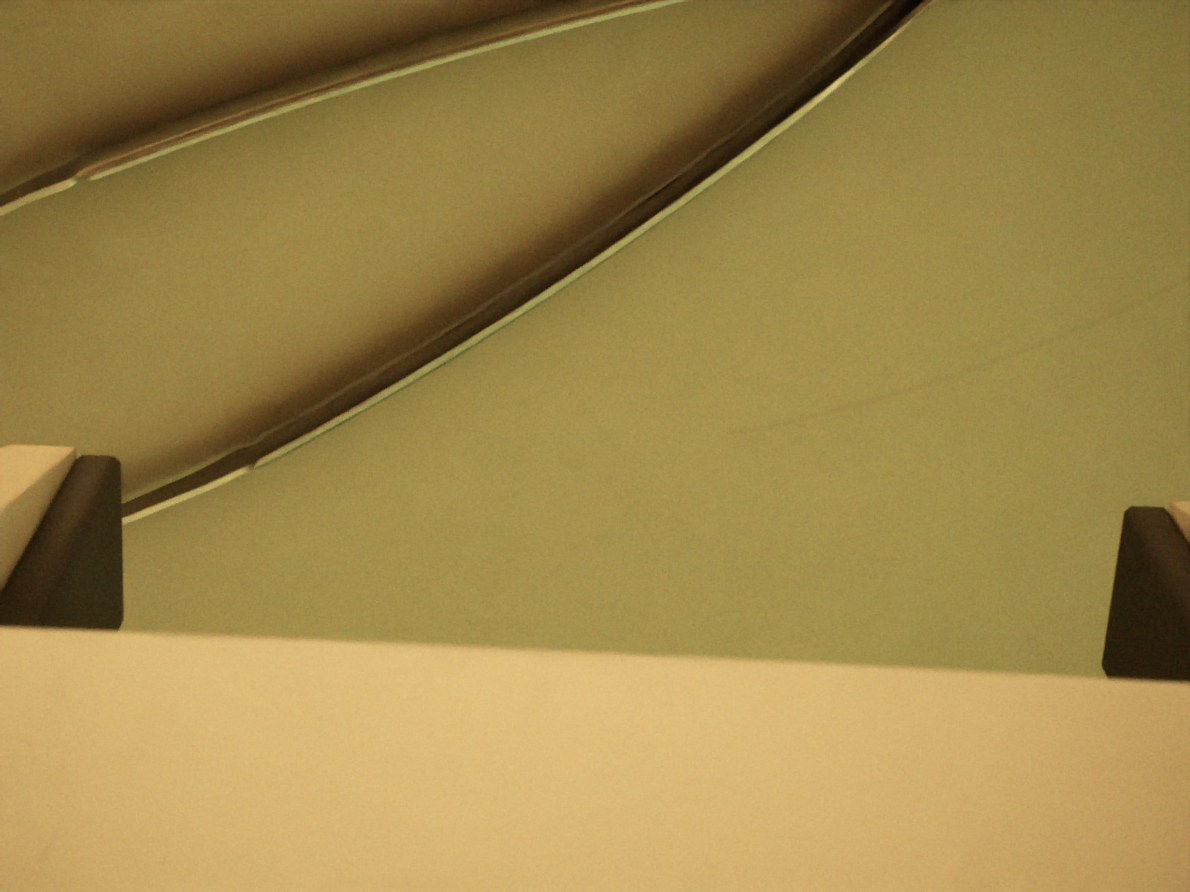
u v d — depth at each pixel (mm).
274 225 187
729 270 197
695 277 196
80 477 98
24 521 91
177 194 185
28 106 179
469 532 205
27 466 96
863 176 195
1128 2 191
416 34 182
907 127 193
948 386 206
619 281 195
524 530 205
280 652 51
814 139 192
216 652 51
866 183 195
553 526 206
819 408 205
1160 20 193
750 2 186
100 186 183
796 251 197
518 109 186
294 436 194
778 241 196
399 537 203
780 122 185
